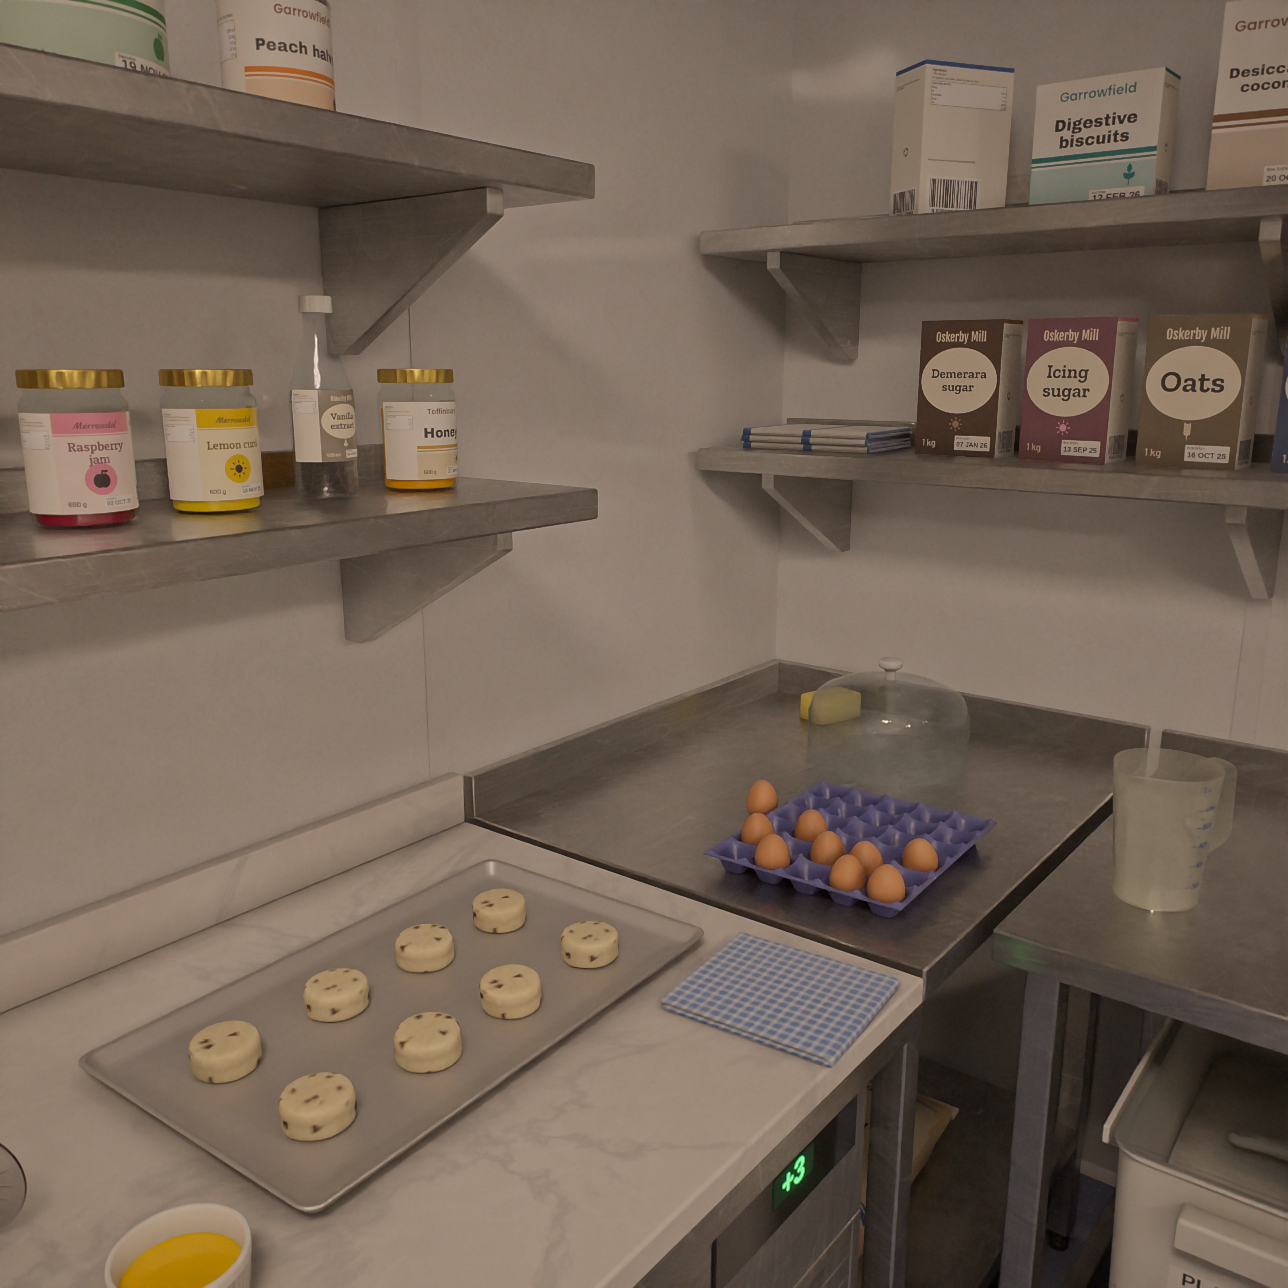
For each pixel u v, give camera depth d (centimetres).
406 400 143.7
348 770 145.0
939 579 200.7
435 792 153.6
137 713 121.5
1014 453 181.0
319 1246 82.6
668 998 112.9
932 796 168.9
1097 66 170.4
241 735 131.9
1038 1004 130.9
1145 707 183.2
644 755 186.3
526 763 167.8
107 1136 94.3
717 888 139.1
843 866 133.4
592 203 165.2
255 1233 83.8
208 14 116.6
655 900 136.0
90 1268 80.5
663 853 149.0
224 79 104.6
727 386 198.4
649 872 143.5
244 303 124.4
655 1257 84.4
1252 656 172.0
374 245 125.2
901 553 204.2
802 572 217.4
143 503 114.2
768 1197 109.0
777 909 133.8
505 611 163.2
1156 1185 123.5
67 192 108.4
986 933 134.1
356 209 125.9
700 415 193.4
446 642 155.0
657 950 124.1
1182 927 129.7
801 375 209.8
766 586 218.1
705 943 125.9
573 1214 85.8
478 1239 83.3
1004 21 177.2
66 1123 95.9
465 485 131.7
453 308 147.6
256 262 124.8
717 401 196.7
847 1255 127.6
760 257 188.3
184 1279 76.2
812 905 134.8
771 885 140.0
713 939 126.8
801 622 219.5
